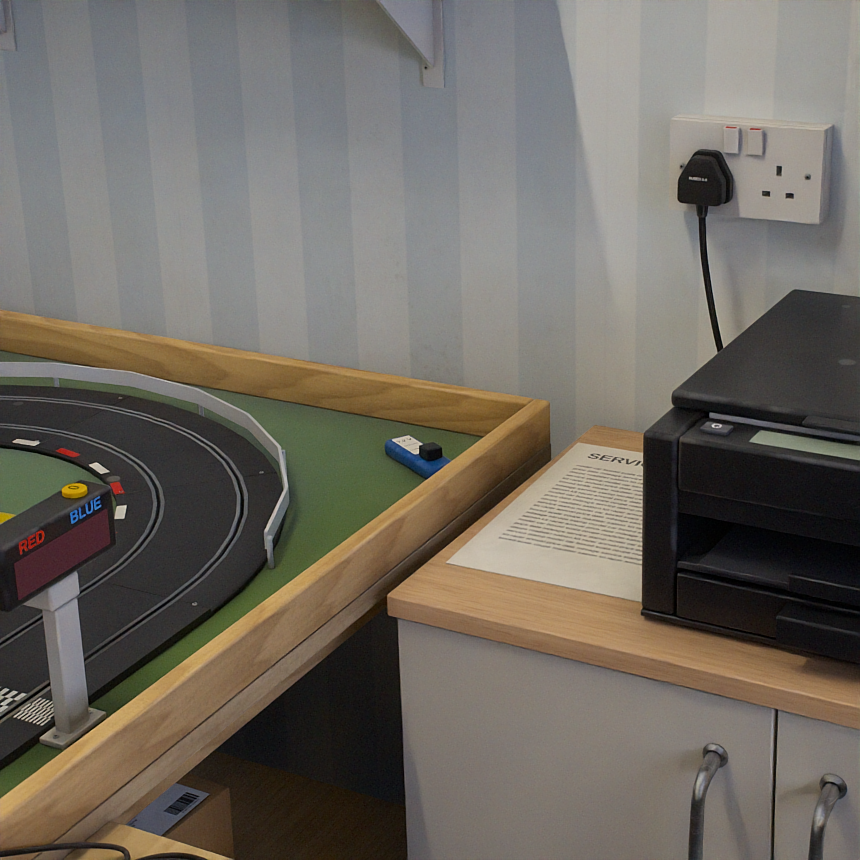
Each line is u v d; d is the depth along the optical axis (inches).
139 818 73.90
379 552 61.63
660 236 70.87
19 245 87.73
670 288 71.40
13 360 83.95
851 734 54.17
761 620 56.34
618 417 74.50
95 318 86.90
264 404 77.69
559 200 72.52
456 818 62.97
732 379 58.37
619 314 72.89
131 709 51.12
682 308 71.44
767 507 55.19
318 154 77.47
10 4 82.84
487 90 72.48
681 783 57.79
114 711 54.54
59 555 51.21
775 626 56.17
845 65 65.18
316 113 76.83
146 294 84.83
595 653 57.46
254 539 64.51
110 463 71.42
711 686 55.73
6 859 46.89
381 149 75.83
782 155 66.23
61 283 87.22
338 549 60.14
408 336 78.31
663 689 56.93
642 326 72.56
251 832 79.11
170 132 80.98
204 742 54.02
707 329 71.21
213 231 81.65
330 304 79.79
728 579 59.84
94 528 52.39
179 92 80.00
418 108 74.31
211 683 53.85
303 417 76.14
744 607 56.48
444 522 65.55
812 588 54.65
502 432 69.13
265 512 66.62
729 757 56.57
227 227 81.18
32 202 86.39
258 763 91.49
